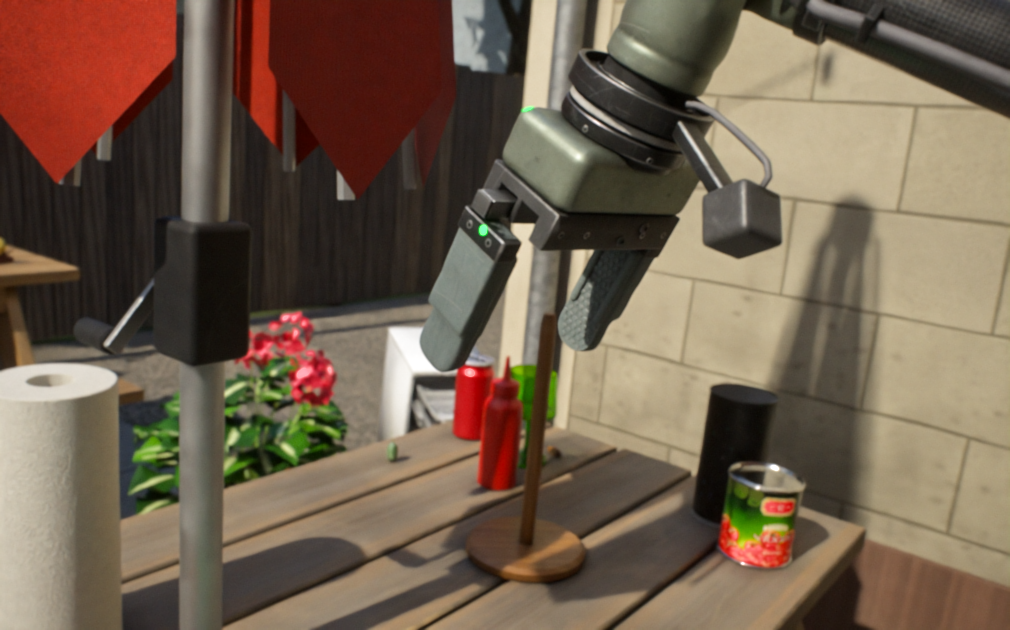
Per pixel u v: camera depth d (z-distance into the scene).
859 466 1.704
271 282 5.462
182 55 4.674
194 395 0.709
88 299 4.527
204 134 0.664
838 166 1.665
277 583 0.982
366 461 1.368
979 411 1.554
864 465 1.697
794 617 1.035
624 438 2.051
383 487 1.282
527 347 2.088
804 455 1.774
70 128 0.502
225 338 0.700
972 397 1.559
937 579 1.615
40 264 2.738
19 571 0.748
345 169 0.564
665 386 1.965
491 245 0.375
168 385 3.959
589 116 0.370
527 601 0.993
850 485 1.719
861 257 1.657
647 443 2.012
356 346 4.976
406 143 0.739
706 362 1.893
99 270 4.543
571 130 0.371
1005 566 1.553
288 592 0.968
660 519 1.249
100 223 4.495
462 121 6.588
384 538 1.115
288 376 2.359
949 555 1.613
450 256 0.397
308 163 5.506
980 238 1.521
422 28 0.601
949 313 1.568
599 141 0.369
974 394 1.556
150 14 0.482
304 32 0.522
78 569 0.767
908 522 1.655
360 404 3.946
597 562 1.102
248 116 5.083
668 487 1.388
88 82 0.496
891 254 1.621
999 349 1.522
